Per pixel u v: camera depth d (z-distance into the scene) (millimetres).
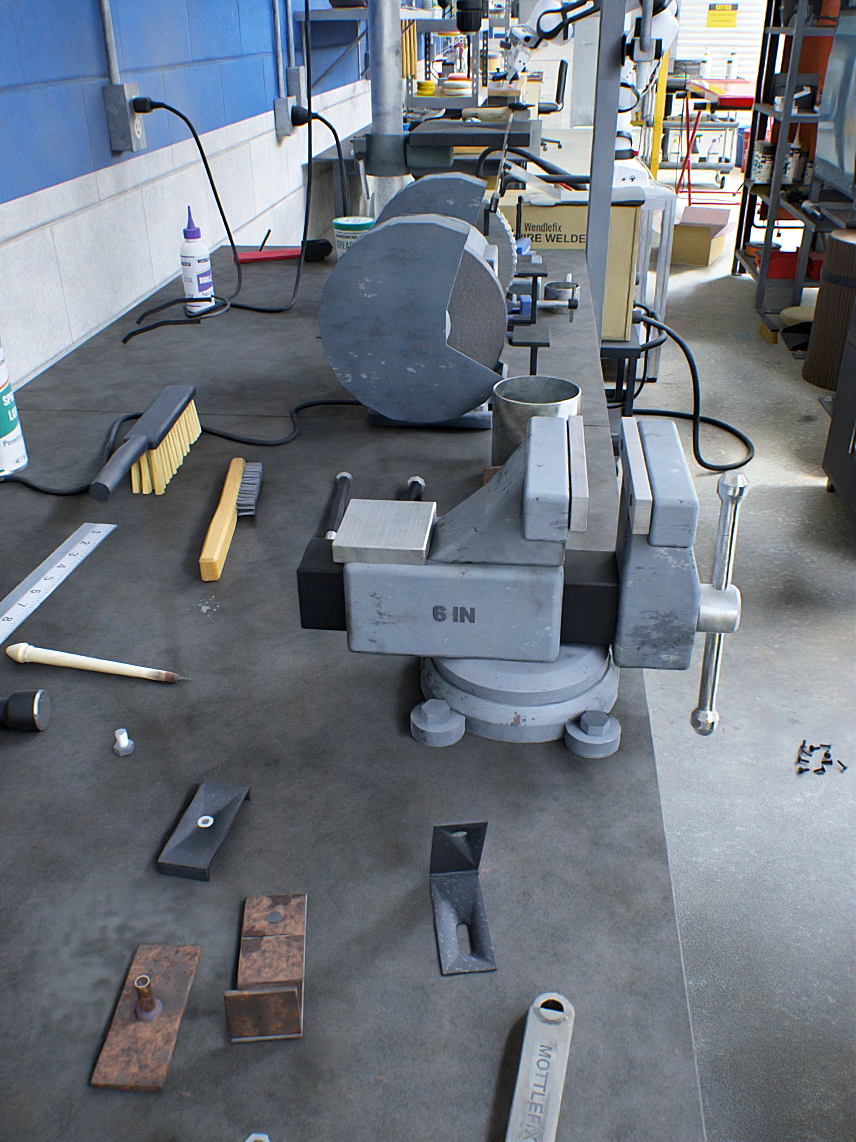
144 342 1680
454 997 554
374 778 714
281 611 916
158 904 614
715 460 3275
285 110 2864
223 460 1228
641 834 663
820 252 5380
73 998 554
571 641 763
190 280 1812
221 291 1987
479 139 1764
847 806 1844
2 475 1193
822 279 3801
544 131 12632
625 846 653
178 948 578
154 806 691
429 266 1108
